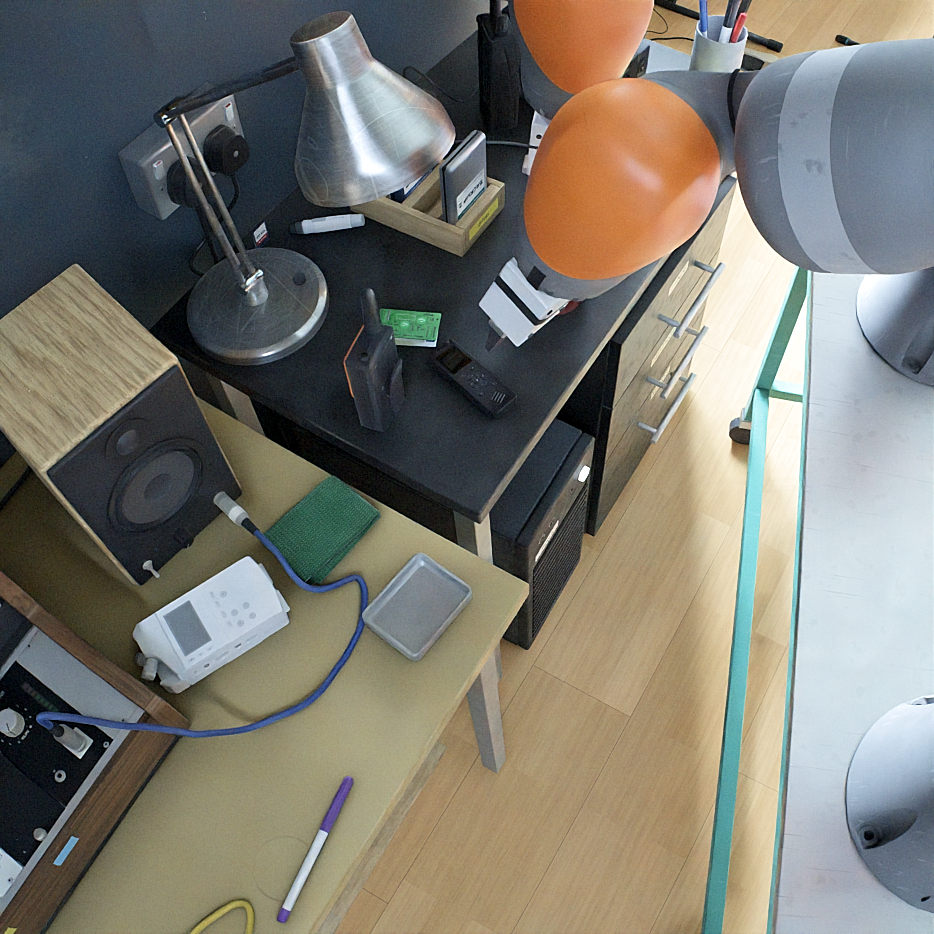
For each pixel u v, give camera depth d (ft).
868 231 1.586
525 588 2.962
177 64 3.003
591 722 5.130
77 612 2.702
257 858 2.392
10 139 2.471
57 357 2.328
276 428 4.836
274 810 2.475
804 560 3.495
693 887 4.685
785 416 6.445
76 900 2.231
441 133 2.291
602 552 5.721
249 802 2.476
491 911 4.496
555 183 1.985
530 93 2.956
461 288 3.566
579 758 5.009
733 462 6.190
